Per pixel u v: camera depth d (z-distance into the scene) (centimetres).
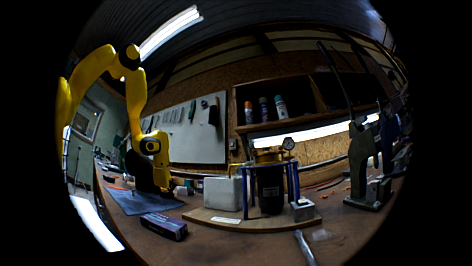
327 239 5.7
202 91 129.4
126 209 13.3
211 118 91.2
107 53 13.5
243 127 59.1
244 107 71.1
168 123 121.7
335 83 62.7
